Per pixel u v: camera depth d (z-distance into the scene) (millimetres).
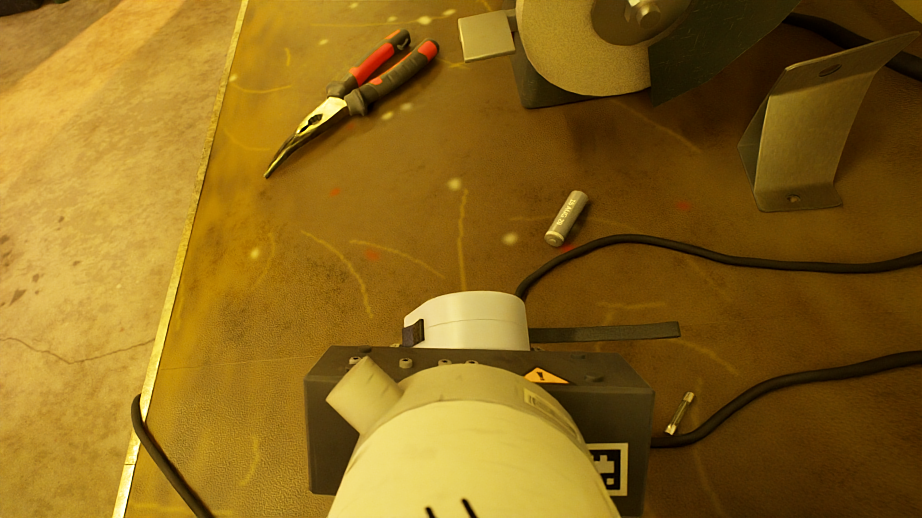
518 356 204
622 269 374
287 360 407
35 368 1695
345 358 209
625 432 171
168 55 2538
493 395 137
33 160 2367
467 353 210
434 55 543
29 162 2368
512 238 412
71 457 1481
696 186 393
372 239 448
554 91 460
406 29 594
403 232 443
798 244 350
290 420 380
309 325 418
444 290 403
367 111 523
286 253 465
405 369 194
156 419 410
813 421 297
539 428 124
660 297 356
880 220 348
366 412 146
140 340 1640
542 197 425
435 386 146
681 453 304
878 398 298
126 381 1570
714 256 355
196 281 475
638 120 441
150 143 2183
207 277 474
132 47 2688
